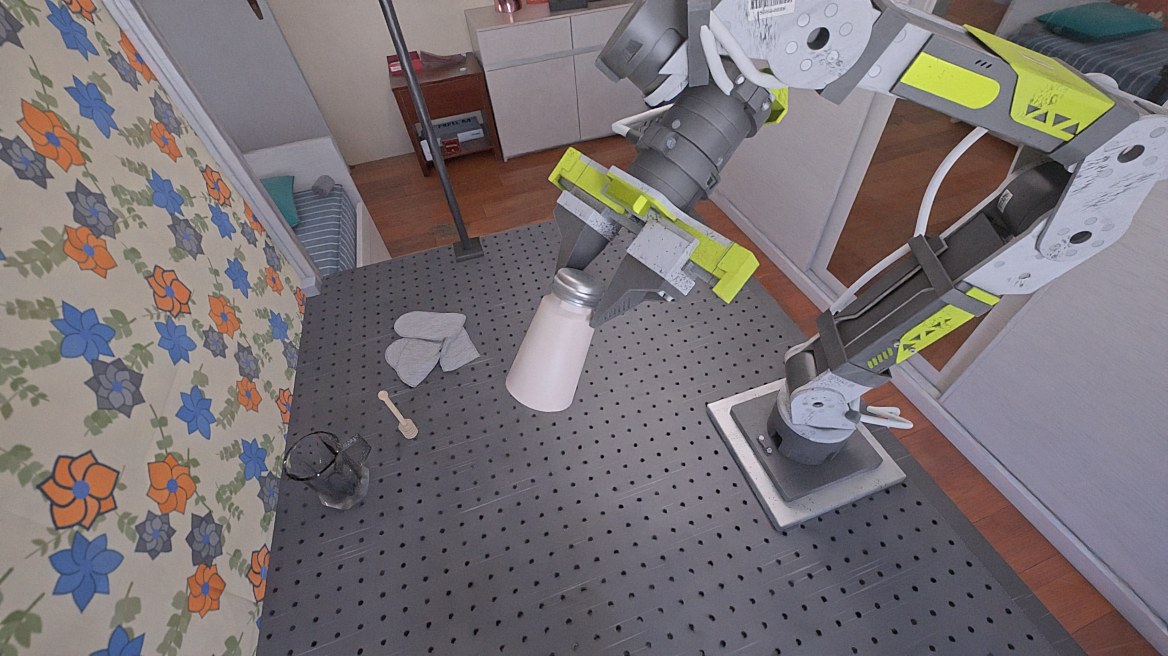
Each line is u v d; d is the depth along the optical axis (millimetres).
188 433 511
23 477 340
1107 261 989
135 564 407
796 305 1924
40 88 451
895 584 524
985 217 374
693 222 307
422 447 678
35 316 383
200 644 449
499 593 542
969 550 542
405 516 610
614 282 323
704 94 304
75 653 341
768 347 764
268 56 2385
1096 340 1048
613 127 376
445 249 999
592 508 602
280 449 679
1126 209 303
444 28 2663
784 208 1955
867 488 581
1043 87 260
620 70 300
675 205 317
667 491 611
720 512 589
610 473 633
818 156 1687
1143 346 973
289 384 758
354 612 538
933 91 270
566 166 378
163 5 2151
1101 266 1001
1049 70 270
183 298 566
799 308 1911
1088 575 1196
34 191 414
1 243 373
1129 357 1001
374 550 583
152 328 503
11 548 321
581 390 729
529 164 2868
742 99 294
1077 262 343
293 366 788
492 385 746
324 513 620
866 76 274
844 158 1575
